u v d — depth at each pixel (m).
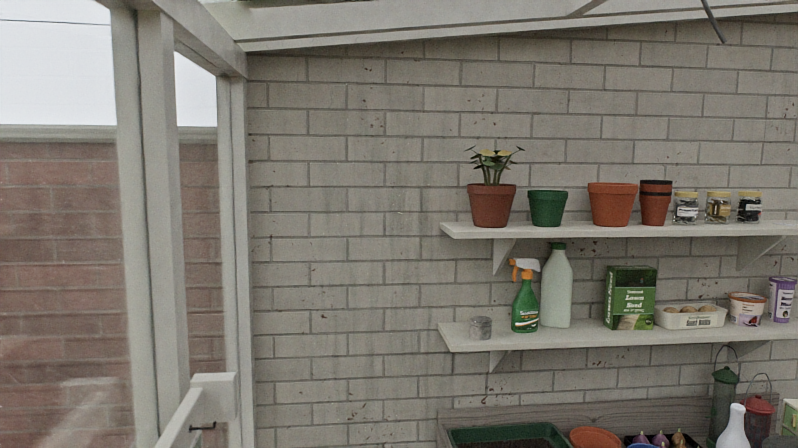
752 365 1.825
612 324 1.600
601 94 1.626
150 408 0.836
